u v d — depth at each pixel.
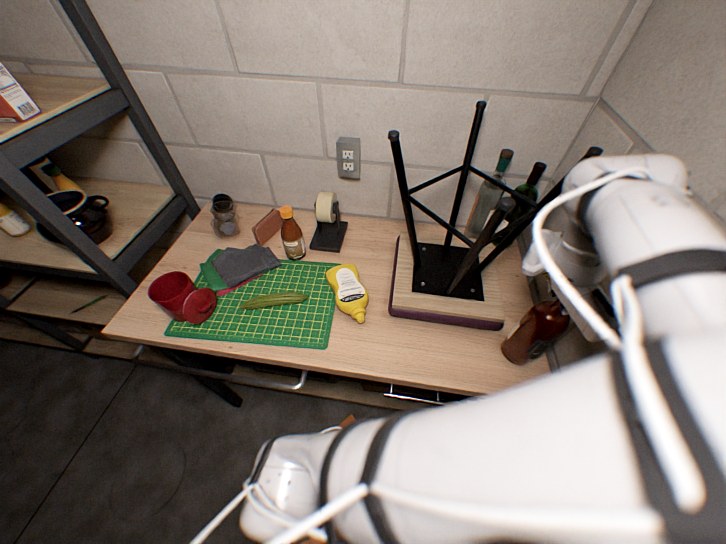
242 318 0.807
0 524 1.190
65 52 0.810
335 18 0.662
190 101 0.862
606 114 0.670
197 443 1.384
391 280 0.872
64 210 0.924
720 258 0.174
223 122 0.897
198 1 0.677
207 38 0.732
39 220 0.691
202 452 1.361
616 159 0.308
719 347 0.104
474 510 0.122
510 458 0.133
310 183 1.025
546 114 0.747
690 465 0.086
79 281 1.318
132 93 0.850
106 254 0.892
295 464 0.345
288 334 0.777
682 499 0.083
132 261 0.928
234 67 0.775
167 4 0.690
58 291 1.281
